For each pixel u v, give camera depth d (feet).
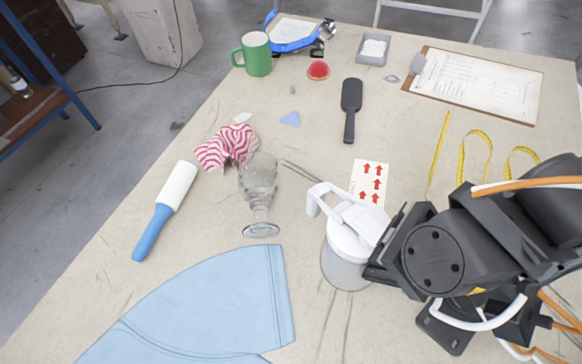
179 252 1.949
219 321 1.694
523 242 0.768
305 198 2.124
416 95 2.647
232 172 2.285
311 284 1.793
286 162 2.311
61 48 7.580
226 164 2.331
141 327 1.699
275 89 2.791
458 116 2.482
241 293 1.775
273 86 2.816
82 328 1.724
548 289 1.708
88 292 1.836
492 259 0.744
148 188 2.244
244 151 2.318
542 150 2.246
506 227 0.781
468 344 1.579
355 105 2.551
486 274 0.705
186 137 2.512
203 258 1.918
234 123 2.573
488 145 2.286
